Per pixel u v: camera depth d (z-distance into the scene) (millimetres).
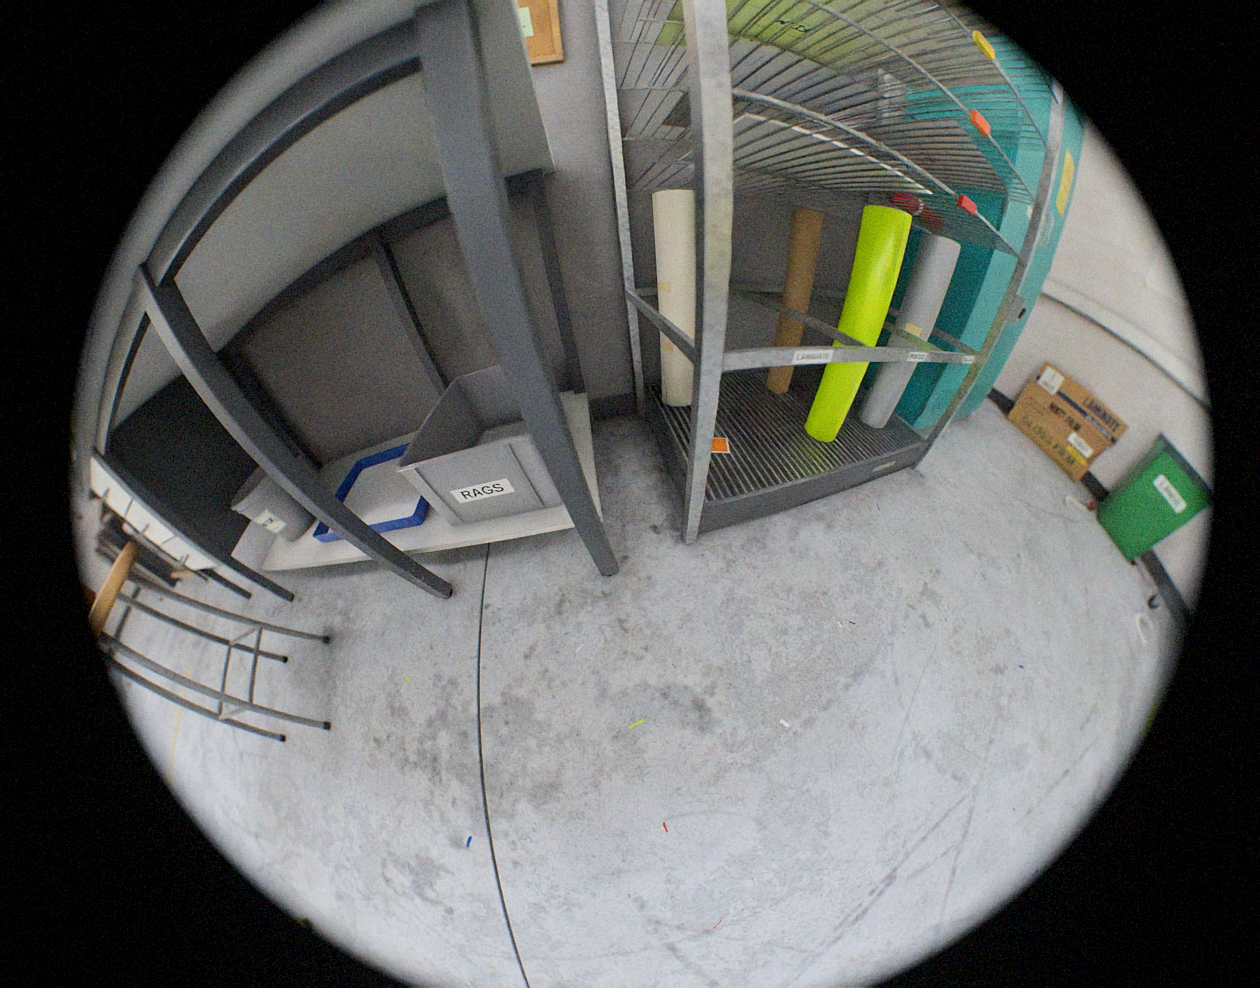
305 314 440
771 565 601
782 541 642
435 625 526
